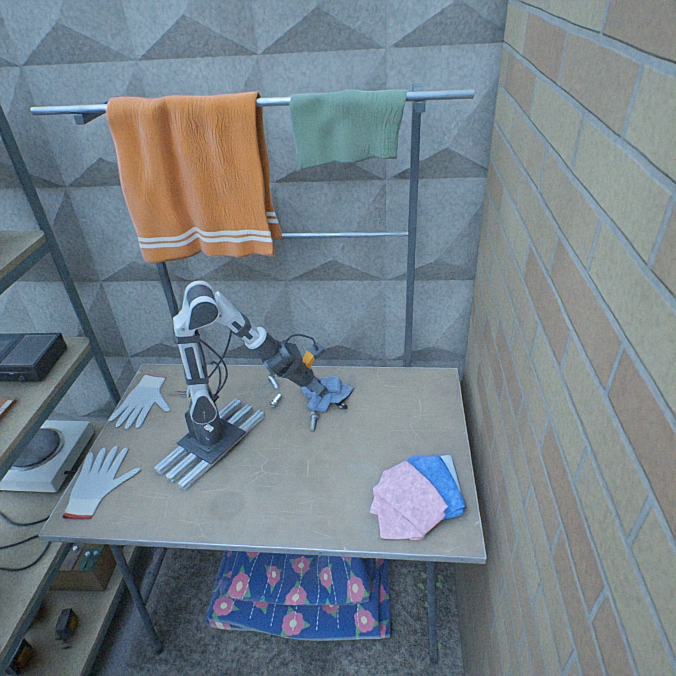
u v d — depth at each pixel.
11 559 1.363
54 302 1.678
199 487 1.270
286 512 1.199
